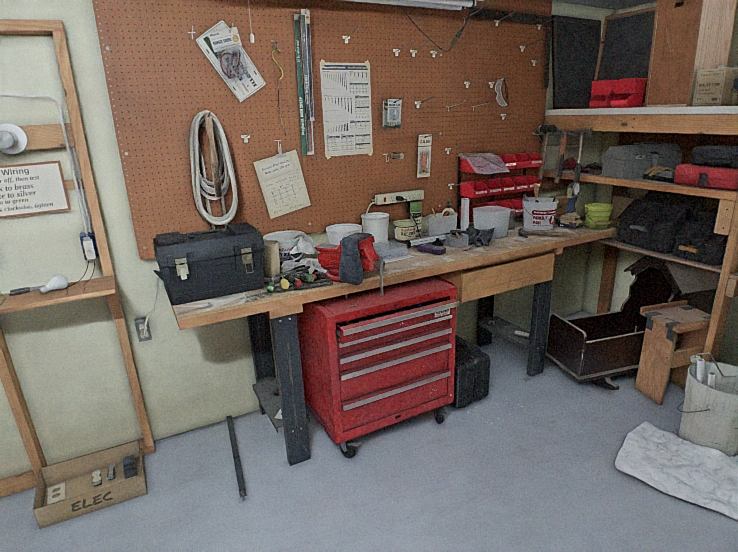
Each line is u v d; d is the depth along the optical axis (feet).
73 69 5.851
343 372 6.641
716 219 7.153
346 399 6.805
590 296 11.940
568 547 5.539
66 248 6.381
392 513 6.165
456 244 8.011
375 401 7.085
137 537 5.888
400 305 6.783
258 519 6.137
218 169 6.522
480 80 8.696
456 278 7.717
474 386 8.350
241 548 5.709
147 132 6.388
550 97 9.721
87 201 6.085
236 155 7.035
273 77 6.967
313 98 7.337
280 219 7.640
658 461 6.825
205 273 5.959
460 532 5.831
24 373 6.550
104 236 6.293
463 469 6.894
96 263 6.614
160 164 6.579
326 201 7.931
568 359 8.668
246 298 6.026
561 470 6.777
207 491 6.638
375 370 6.804
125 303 6.949
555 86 9.420
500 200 9.746
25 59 5.586
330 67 7.321
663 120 7.568
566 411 8.125
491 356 10.094
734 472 6.378
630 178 8.546
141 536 5.902
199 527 6.029
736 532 5.567
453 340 7.476
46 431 6.902
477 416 8.105
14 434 6.699
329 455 7.297
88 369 6.953
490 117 9.039
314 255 7.873
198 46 6.382
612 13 9.899
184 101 6.496
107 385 7.149
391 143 8.287
